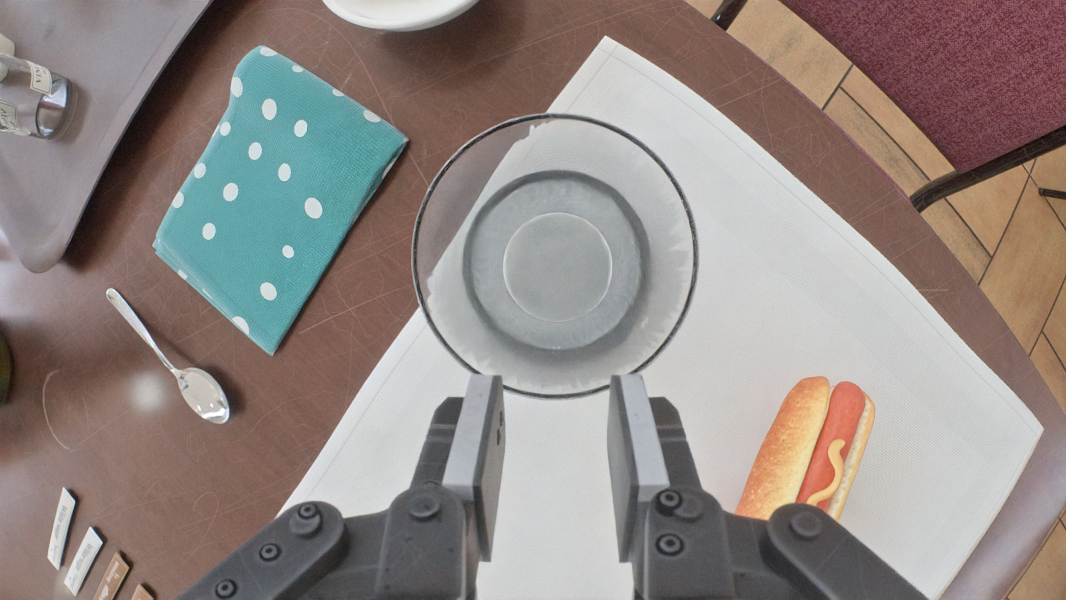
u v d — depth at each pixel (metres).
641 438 0.091
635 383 0.107
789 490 0.218
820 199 0.255
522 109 0.264
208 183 0.267
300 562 0.063
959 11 0.327
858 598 0.053
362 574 0.068
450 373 0.269
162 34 0.273
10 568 0.303
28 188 0.283
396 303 0.270
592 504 0.267
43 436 0.291
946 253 0.252
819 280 0.257
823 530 0.065
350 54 0.268
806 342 0.258
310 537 0.067
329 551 0.066
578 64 0.262
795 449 0.221
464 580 0.065
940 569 0.255
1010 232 0.962
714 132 0.258
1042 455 0.249
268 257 0.267
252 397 0.277
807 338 0.258
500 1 0.263
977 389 0.251
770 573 0.065
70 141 0.279
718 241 0.260
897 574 0.055
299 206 0.265
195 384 0.275
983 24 0.316
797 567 0.060
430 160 0.267
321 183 0.258
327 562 0.066
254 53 0.251
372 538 0.074
